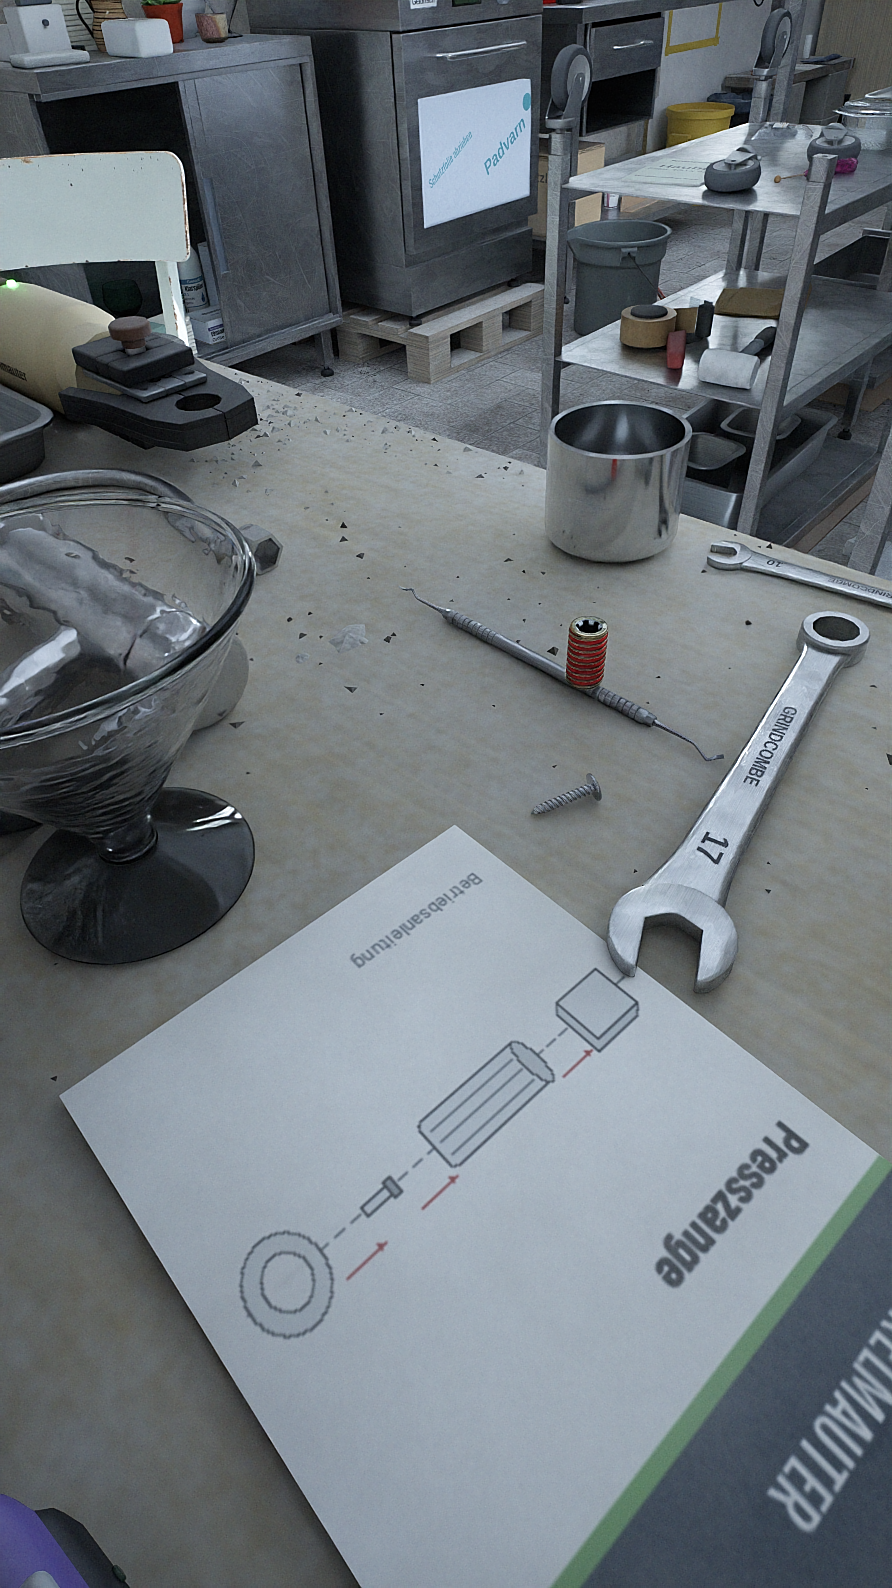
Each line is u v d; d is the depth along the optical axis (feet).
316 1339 0.657
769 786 1.036
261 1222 0.719
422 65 7.672
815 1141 0.749
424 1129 0.769
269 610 1.400
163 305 5.020
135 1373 0.657
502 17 8.093
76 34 7.231
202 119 7.360
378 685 1.249
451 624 1.353
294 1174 0.745
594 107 10.987
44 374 1.843
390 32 7.451
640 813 1.051
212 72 7.140
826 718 1.162
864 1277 0.673
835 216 4.682
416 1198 0.728
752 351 5.697
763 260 12.059
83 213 4.772
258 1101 0.794
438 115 8.020
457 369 9.416
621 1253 0.692
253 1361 0.648
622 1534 0.571
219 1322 0.668
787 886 0.963
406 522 1.593
